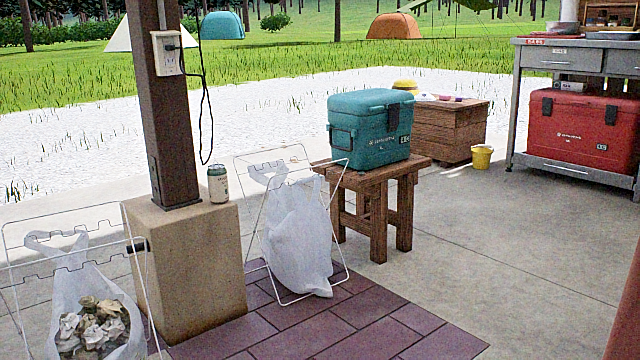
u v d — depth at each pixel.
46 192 2.953
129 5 1.348
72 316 1.201
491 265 1.928
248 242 2.211
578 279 1.794
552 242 2.099
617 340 0.520
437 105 3.100
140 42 1.340
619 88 3.027
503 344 1.456
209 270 1.531
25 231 2.403
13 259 2.106
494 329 1.530
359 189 1.917
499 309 1.634
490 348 1.442
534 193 2.684
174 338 1.506
